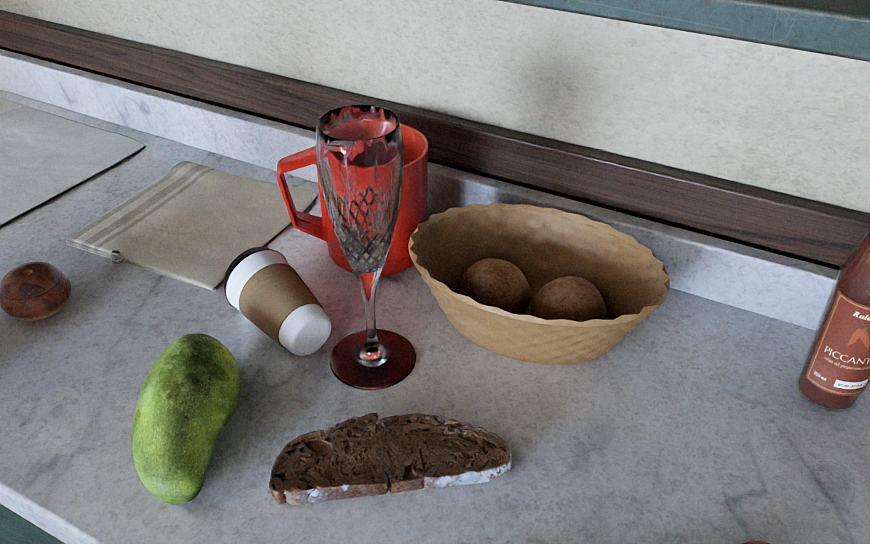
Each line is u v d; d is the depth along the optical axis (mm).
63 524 543
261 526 541
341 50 860
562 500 559
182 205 881
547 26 728
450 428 597
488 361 678
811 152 671
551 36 731
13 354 684
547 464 586
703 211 727
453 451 579
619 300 712
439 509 553
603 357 682
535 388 651
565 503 557
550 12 719
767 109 670
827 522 544
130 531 537
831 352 600
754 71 658
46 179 926
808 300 698
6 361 677
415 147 779
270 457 591
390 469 566
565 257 753
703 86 686
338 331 710
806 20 378
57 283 708
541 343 642
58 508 553
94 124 1061
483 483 571
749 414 627
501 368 671
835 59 623
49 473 578
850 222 666
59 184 918
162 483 535
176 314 729
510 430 613
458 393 646
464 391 648
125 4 989
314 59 886
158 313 731
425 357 682
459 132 816
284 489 546
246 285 680
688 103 701
